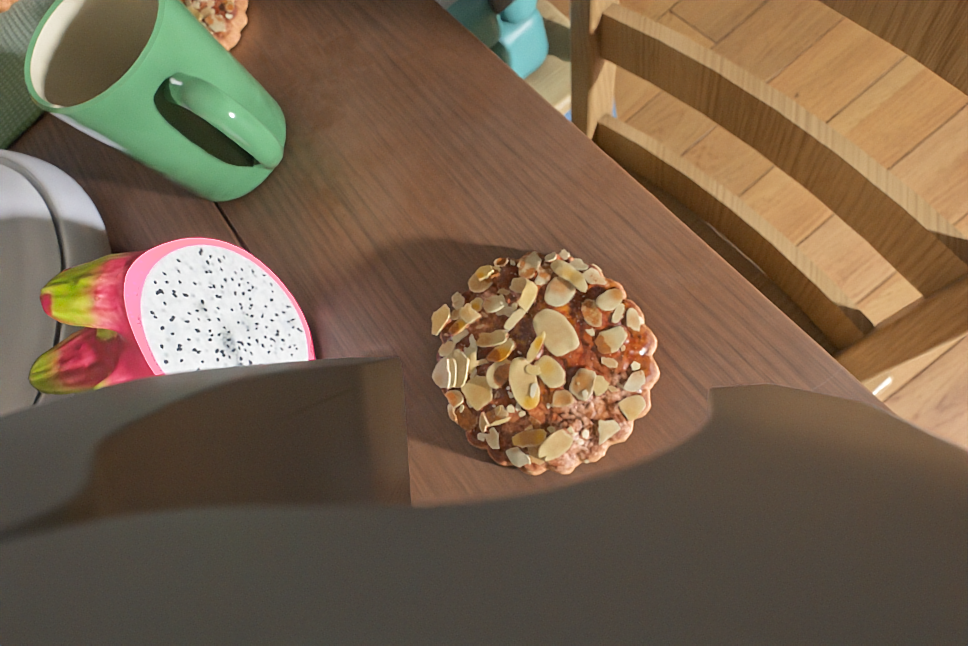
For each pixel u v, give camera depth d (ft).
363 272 0.905
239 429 0.219
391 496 0.345
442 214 0.892
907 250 1.125
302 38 1.085
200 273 0.738
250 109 0.916
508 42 1.851
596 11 1.369
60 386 0.666
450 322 0.794
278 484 0.243
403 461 0.378
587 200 0.828
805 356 0.692
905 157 3.032
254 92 0.932
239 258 0.816
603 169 0.834
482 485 0.762
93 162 1.164
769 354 0.704
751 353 0.710
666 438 0.712
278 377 0.239
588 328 0.729
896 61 3.180
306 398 0.256
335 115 1.010
